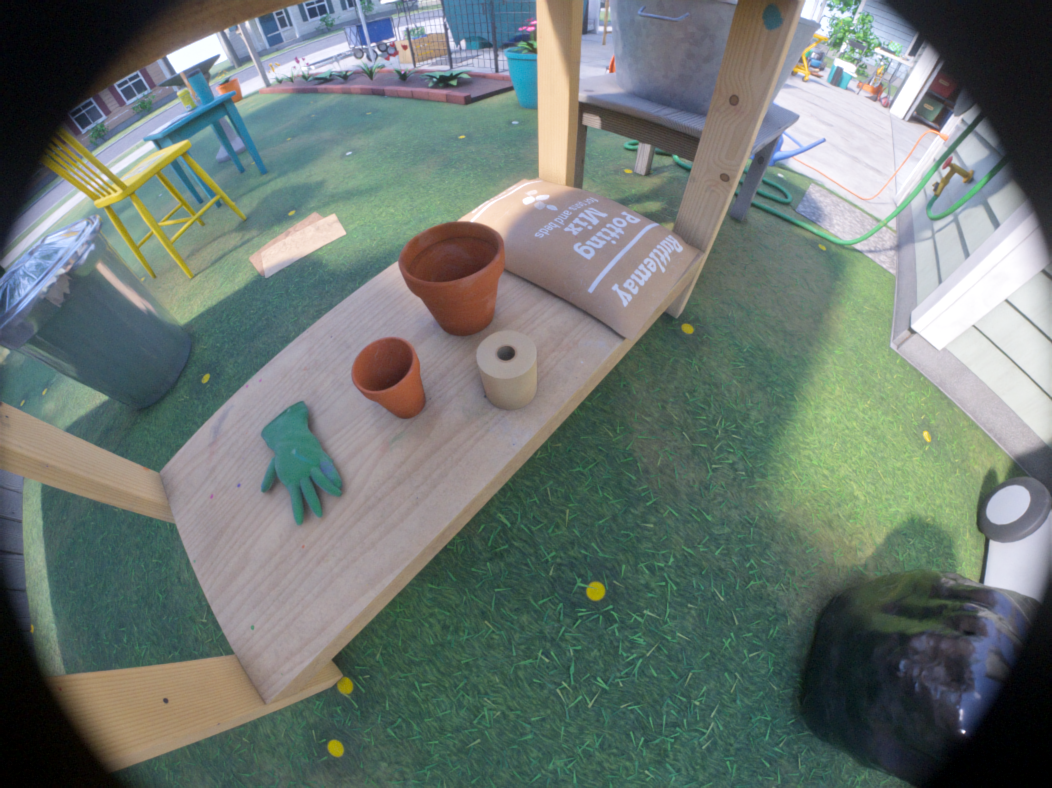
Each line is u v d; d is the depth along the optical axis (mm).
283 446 460
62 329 474
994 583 429
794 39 410
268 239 1148
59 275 417
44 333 441
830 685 380
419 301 609
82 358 551
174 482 462
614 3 510
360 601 387
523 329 568
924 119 2826
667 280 596
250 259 1097
